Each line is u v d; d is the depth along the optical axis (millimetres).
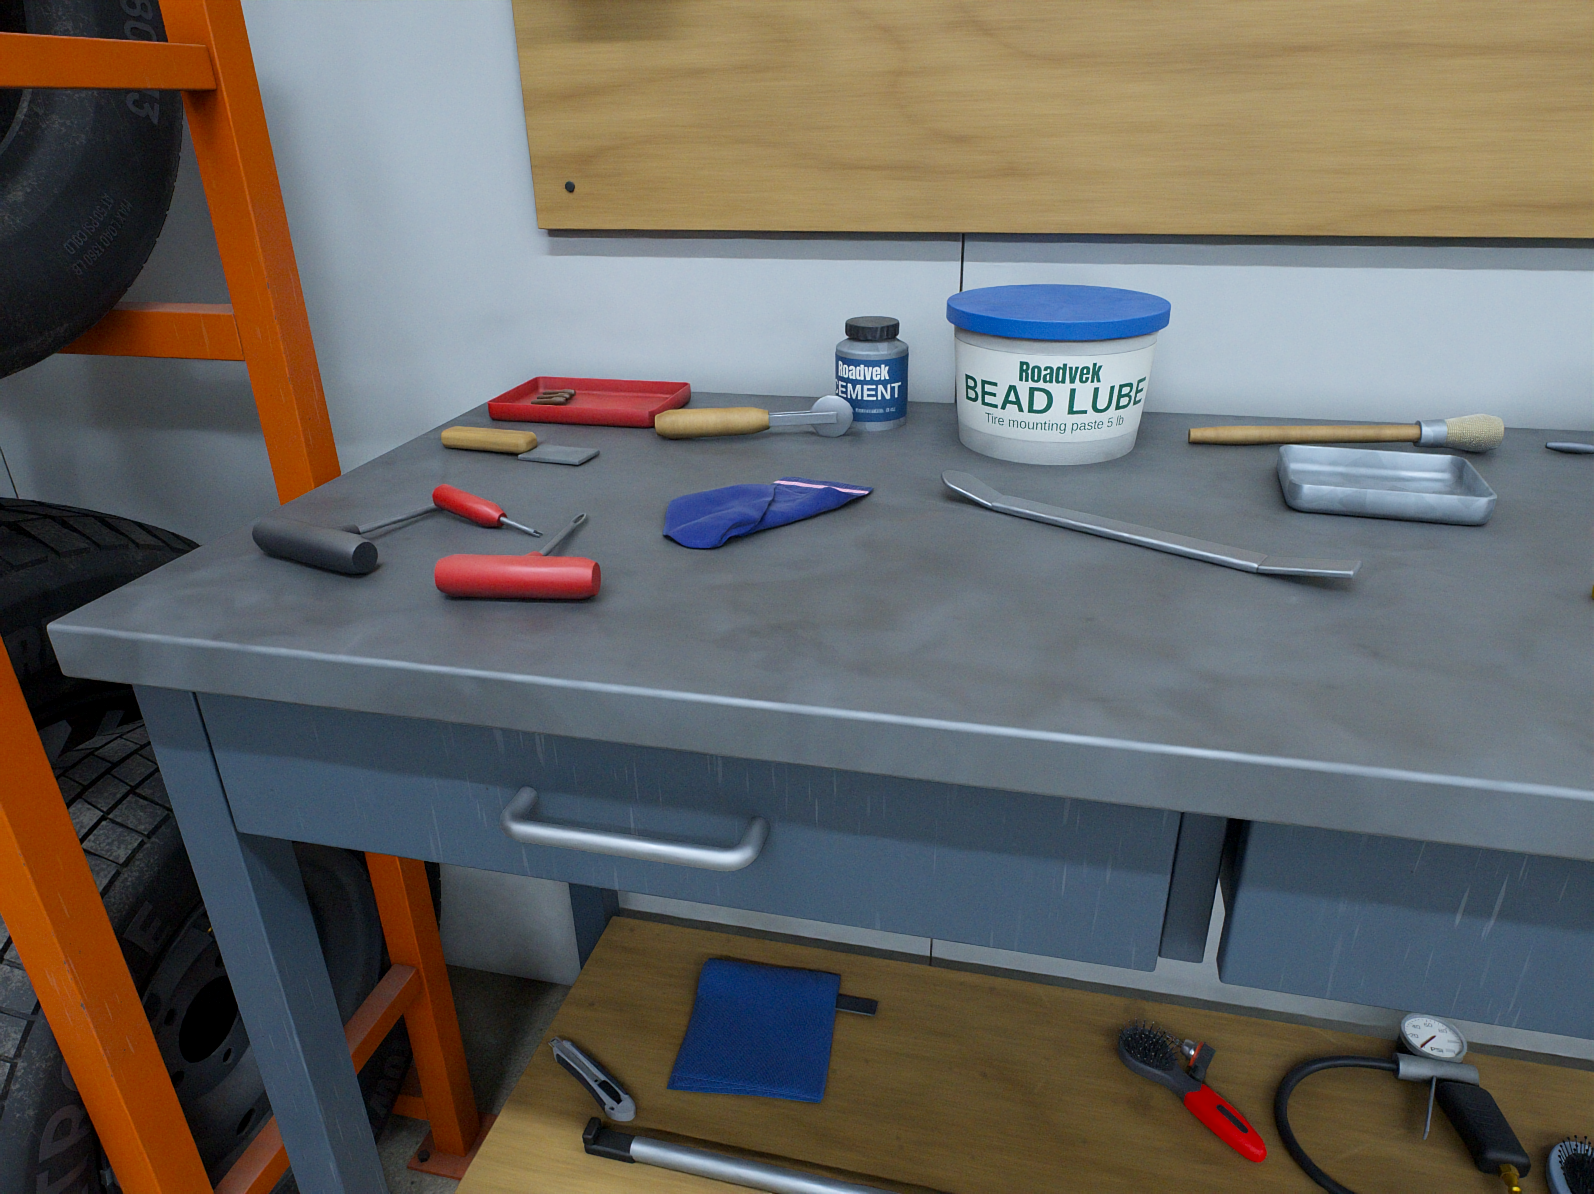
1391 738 483
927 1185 1016
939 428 955
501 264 1091
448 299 1121
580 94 982
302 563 691
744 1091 1112
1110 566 666
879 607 617
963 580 650
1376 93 839
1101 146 900
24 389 1303
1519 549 680
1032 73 889
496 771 613
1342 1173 1021
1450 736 484
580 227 1035
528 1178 1029
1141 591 631
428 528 746
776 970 1249
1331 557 673
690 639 584
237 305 862
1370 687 525
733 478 835
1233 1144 1041
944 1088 1116
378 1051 1195
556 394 1046
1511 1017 525
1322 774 467
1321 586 634
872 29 903
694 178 990
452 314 1127
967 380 870
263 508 1295
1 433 1341
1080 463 853
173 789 689
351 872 1135
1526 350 908
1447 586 631
